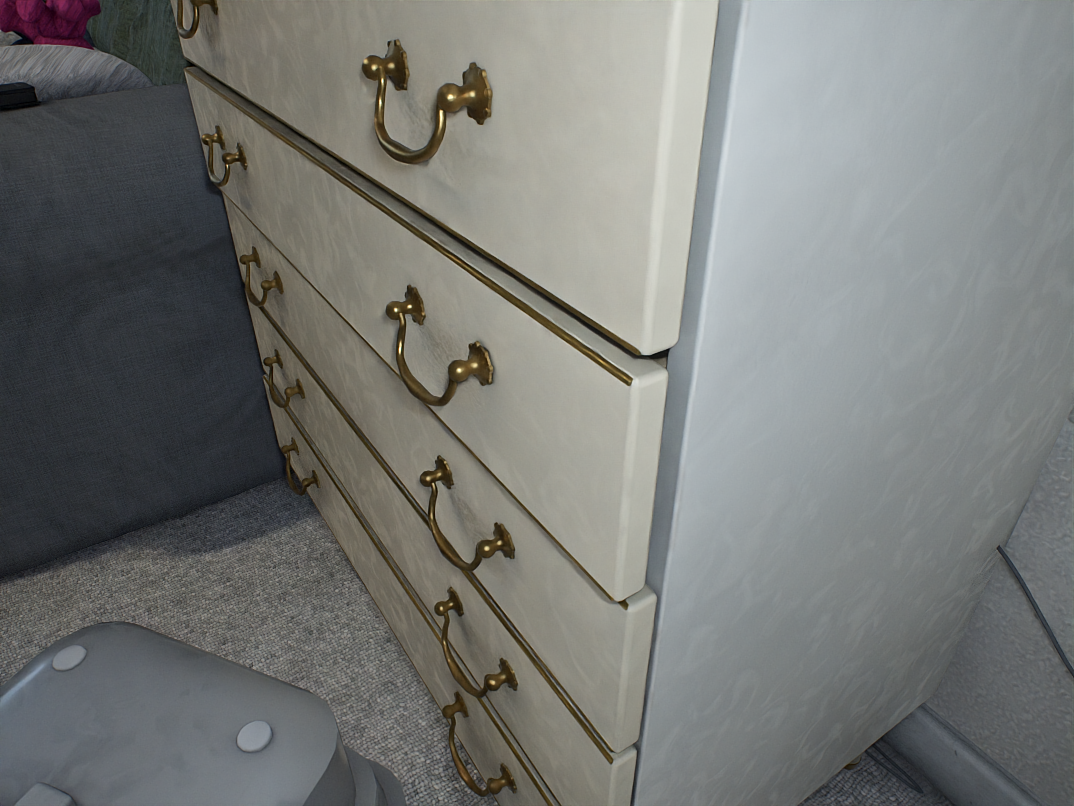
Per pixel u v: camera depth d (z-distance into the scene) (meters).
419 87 0.344
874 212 0.297
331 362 0.664
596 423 0.297
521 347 0.331
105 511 1.090
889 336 0.352
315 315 0.660
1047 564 0.645
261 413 1.160
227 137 0.699
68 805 0.487
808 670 0.507
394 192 0.407
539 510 0.367
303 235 0.579
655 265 0.245
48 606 1.019
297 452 0.925
